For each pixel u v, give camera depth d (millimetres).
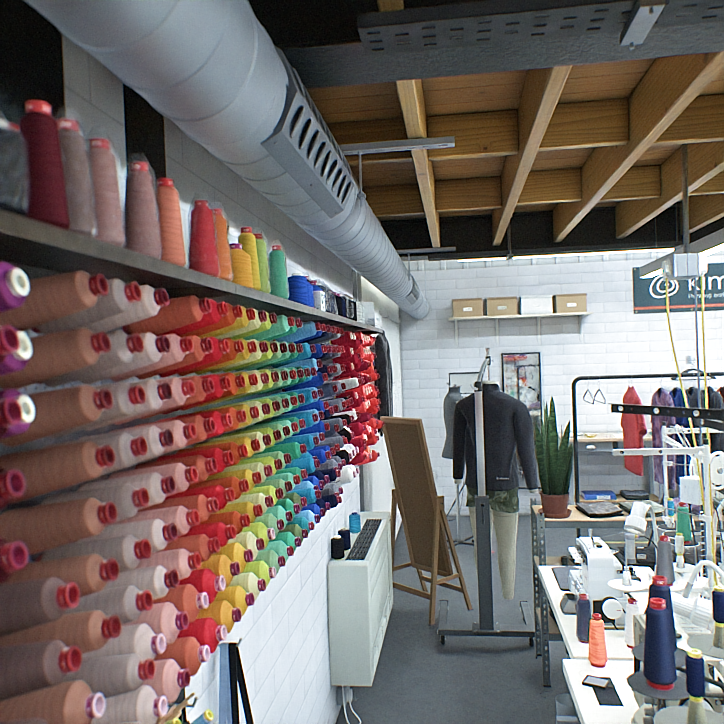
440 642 4524
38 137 884
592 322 7766
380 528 4147
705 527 2699
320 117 1629
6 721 886
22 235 769
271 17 1570
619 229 4331
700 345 7623
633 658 2459
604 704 2144
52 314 952
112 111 1420
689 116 2527
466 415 4720
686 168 2650
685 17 1298
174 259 1273
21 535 944
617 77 2319
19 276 866
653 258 7711
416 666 4191
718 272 7572
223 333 1666
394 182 3607
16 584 864
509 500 4540
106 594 1056
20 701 957
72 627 947
